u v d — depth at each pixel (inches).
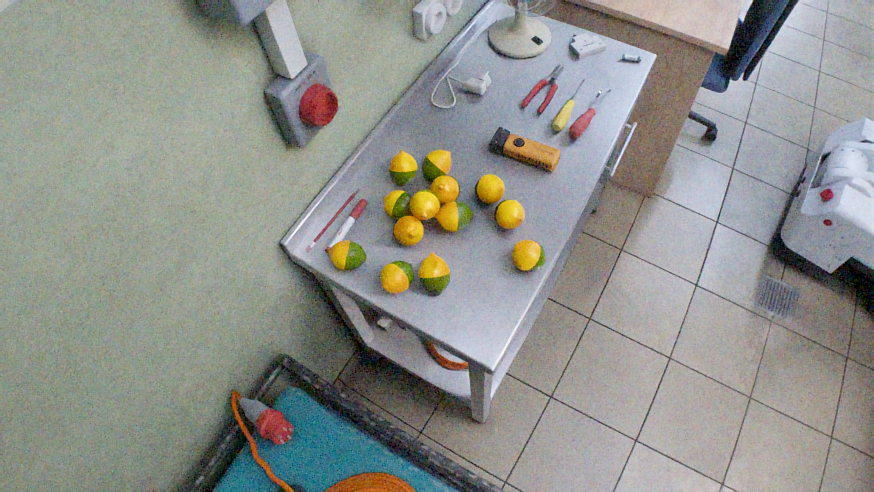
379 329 58.04
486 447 57.47
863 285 63.11
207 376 36.56
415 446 35.82
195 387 35.68
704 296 64.83
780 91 83.74
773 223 69.68
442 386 54.07
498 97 46.44
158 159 25.01
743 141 78.16
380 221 40.28
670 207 72.57
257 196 33.77
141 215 25.44
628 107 44.78
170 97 24.05
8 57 16.32
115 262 25.00
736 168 75.40
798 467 52.16
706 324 62.77
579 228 62.92
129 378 29.06
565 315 65.34
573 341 63.41
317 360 53.04
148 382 30.80
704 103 83.10
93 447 28.14
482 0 51.11
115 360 27.47
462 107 46.08
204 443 39.58
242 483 36.30
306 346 49.46
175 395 33.86
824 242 57.73
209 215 30.29
